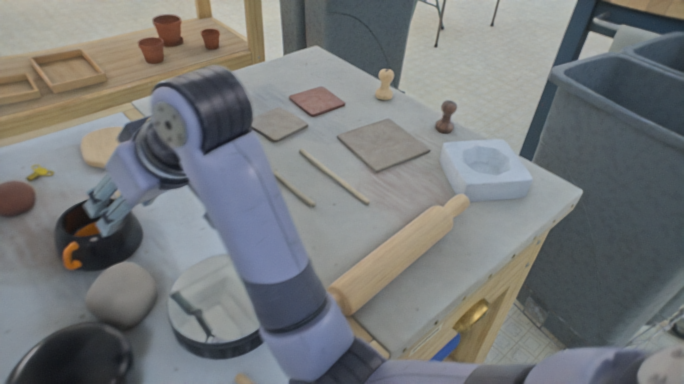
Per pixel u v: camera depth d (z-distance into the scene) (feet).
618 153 3.484
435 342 2.547
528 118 8.780
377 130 3.220
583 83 4.073
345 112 3.432
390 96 3.574
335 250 2.399
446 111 3.176
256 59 8.535
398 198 2.737
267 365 1.907
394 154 3.018
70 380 1.606
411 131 3.290
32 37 10.075
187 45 8.410
